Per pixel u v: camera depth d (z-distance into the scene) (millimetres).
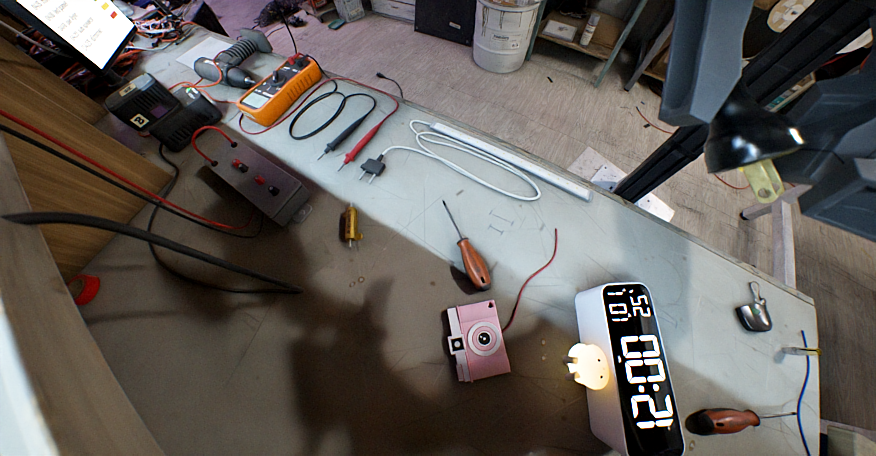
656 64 1475
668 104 99
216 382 286
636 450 197
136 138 496
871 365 840
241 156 400
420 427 266
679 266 335
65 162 292
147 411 268
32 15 337
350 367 296
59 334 52
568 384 279
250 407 274
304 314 325
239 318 322
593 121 1526
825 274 1037
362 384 287
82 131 295
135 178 379
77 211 324
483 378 288
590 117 1542
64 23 386
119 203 372
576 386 278
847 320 933
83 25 421
